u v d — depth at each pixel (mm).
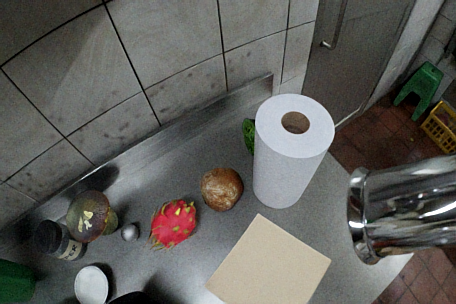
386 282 372
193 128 583
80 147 442
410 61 1437
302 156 296
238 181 489
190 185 542
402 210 140
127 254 464
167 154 595
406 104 1617
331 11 553
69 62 305
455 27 1007
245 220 487
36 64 269
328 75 857
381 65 1119
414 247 136
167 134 544
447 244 115
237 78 571
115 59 354
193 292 414
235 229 478
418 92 1379
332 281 396
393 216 146
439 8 1008
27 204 443
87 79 348
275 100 352
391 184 157
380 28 801
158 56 402
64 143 408
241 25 447
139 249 469
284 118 346
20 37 224
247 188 526
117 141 498
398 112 1578
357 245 169
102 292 412
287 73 671
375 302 930
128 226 460
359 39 776
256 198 511
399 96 1536
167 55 411
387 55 1047
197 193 530
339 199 487
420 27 1041
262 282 411
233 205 493
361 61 933
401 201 142
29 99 298
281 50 576
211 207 482
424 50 1351
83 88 355
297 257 431
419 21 964
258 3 421
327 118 326
